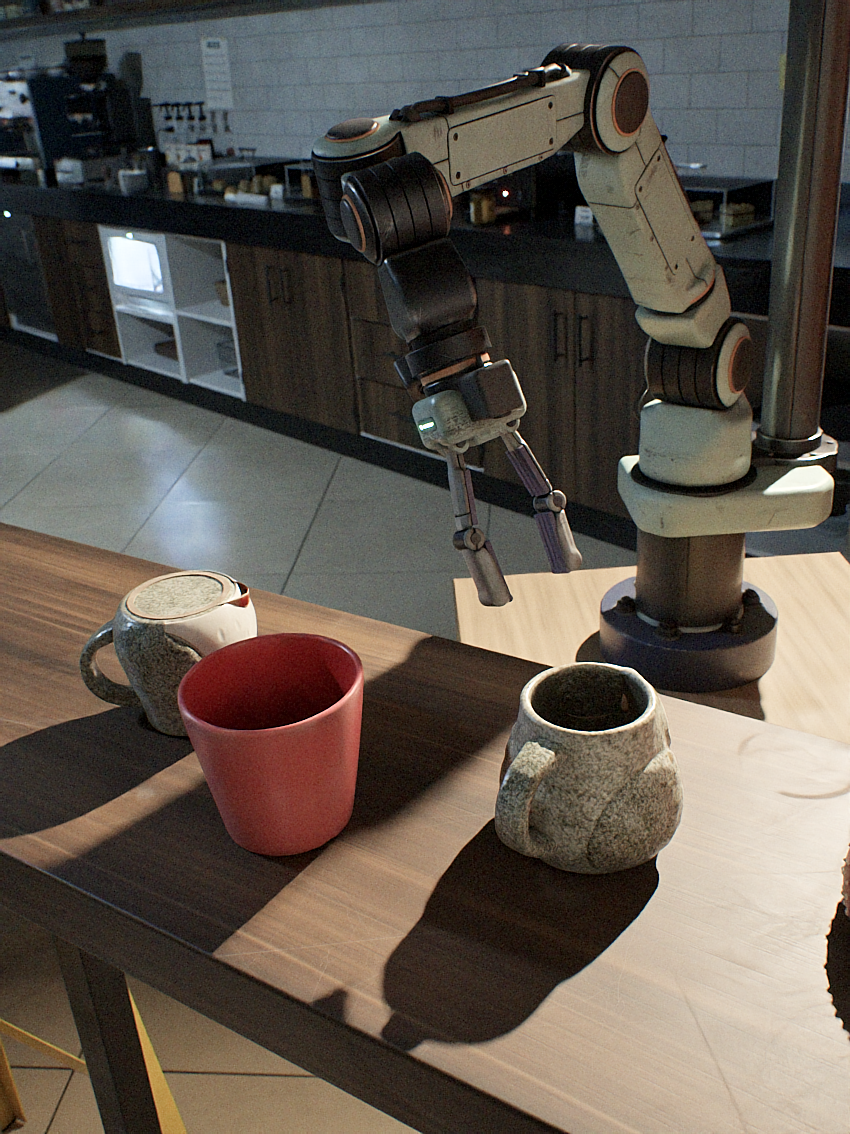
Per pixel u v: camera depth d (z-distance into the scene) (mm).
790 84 916
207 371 5052
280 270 4119
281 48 4700
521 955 559
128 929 609
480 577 600
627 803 580
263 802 611
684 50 3344
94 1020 1034
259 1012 566
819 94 904
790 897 583
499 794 568
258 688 683
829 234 955
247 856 641
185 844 655
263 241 4149
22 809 696
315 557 3506
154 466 4380
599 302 3117
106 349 5470
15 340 6369
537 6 3680
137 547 3670
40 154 5491
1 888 679
